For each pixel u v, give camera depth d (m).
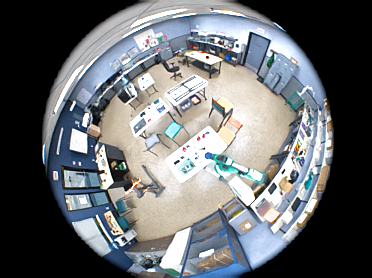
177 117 2.932
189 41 3.784
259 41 1.485
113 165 2.234
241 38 1.949
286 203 0.798
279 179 1.117
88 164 2.367
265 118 2.380
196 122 2.762
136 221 2.099
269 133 2.223
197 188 2.216
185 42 4.081
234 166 0.798
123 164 2.600
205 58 2.707
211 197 2.077
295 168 1.044
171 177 2.418
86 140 2.494
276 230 0.488
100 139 3.537
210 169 2.012
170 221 2.008
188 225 1.898
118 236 1.371
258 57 2.217
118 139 3.198
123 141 3.104
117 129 3.382
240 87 2.895
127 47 2.552
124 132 3.224
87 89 2.634
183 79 3.484
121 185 2.207
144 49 3.266
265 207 0.998
